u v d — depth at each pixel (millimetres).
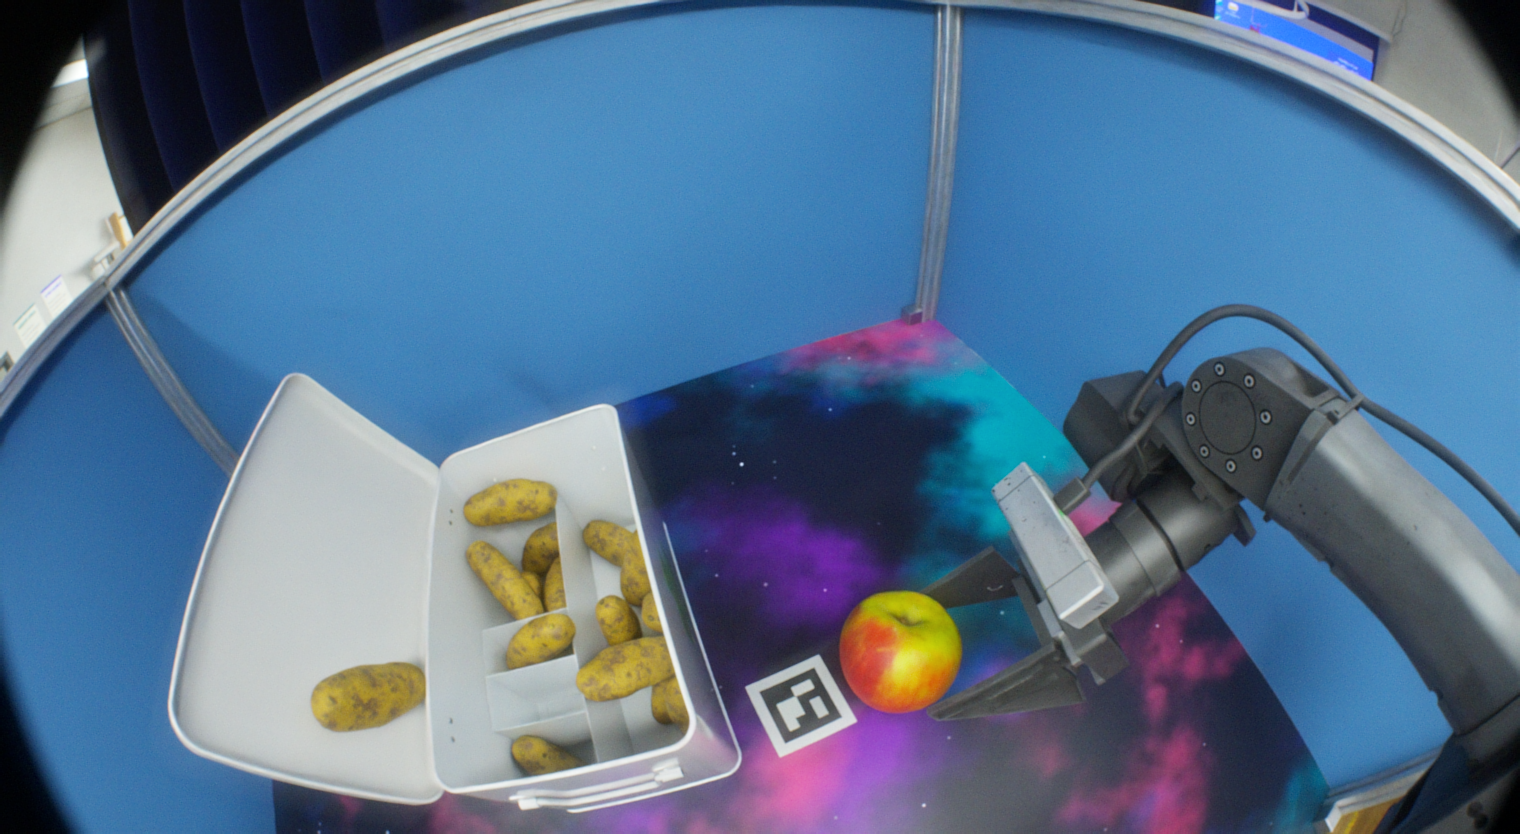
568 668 381
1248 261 296
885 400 715
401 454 394
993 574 288
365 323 472
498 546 494
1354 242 180
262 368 414
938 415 688
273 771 124
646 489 499
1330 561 113
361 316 463
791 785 377
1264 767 279
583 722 351
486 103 380
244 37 227
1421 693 129
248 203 285
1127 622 446
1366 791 151
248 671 154
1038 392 669
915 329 837
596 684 332
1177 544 203
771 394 738
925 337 819
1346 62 1047
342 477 314
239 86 267
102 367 179
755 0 406
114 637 140
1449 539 51
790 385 749
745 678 454
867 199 664
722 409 722
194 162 279
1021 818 327
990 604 487
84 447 145
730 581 531
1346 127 138
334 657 226
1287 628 323
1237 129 243
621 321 652
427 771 238
